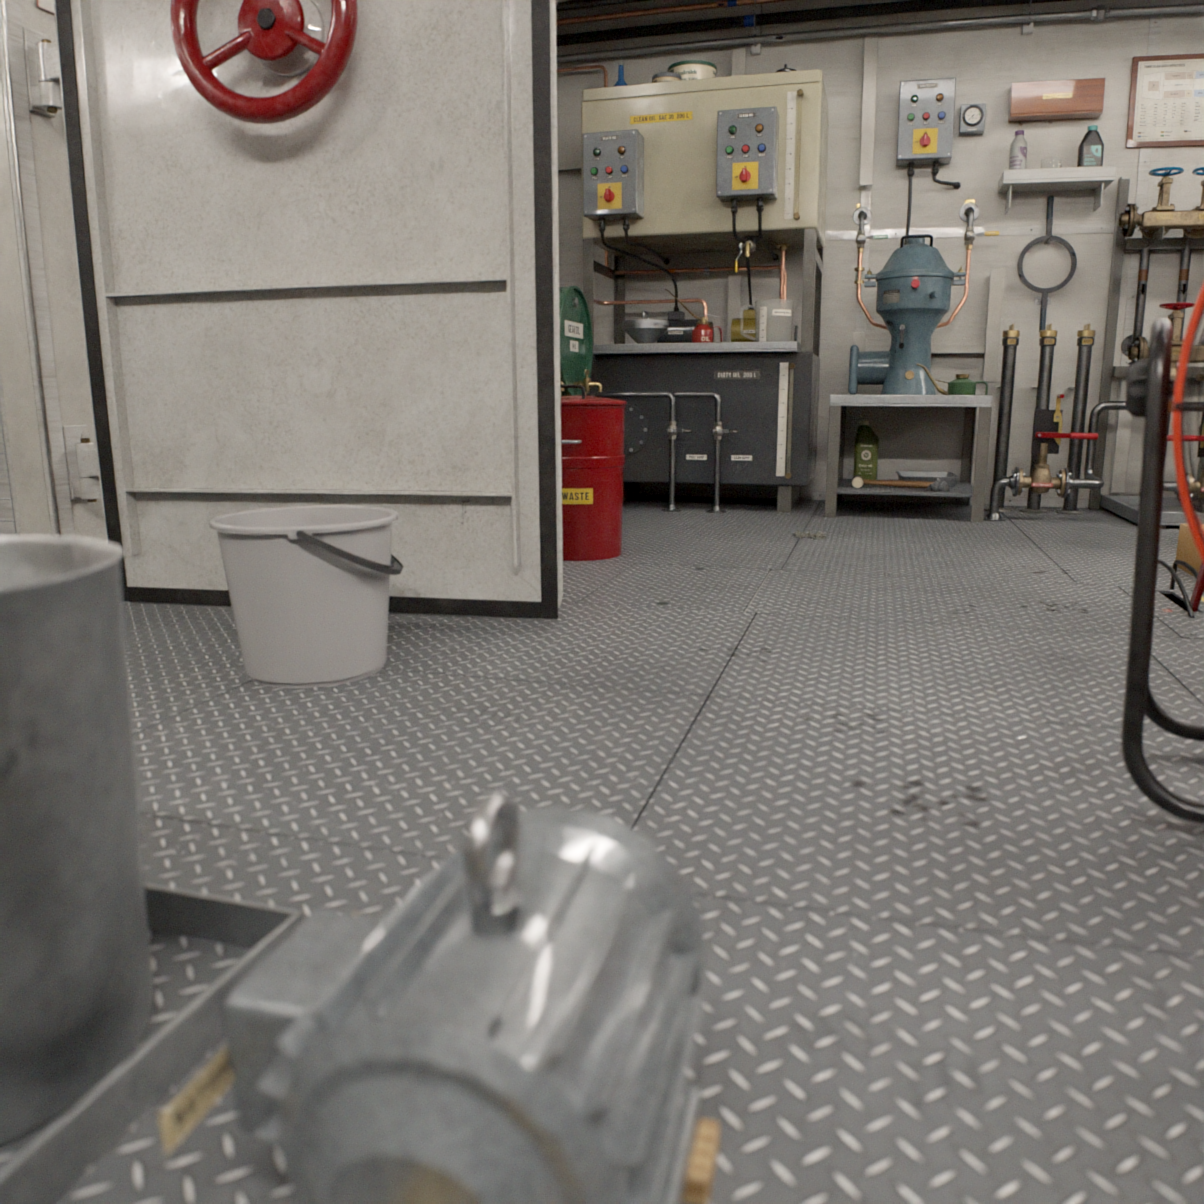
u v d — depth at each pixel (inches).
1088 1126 21.25
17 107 66.68
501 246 63.52
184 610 75.24
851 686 54.89
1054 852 34.56
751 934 29.47
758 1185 19.83
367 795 39.96
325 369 67.80
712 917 30.47
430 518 68.86
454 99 61.89
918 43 135.85
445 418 66.96
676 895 20.63
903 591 81.70
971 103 135.77
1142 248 131.92
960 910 30.71
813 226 127.51
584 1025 15.71
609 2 143.73
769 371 133.34
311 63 62.74
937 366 145.19
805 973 27.41
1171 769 42.16
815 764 43.22
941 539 111.69
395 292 65.58
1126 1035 24.37
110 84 65.97
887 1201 19.35
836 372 149.47
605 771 42.53
